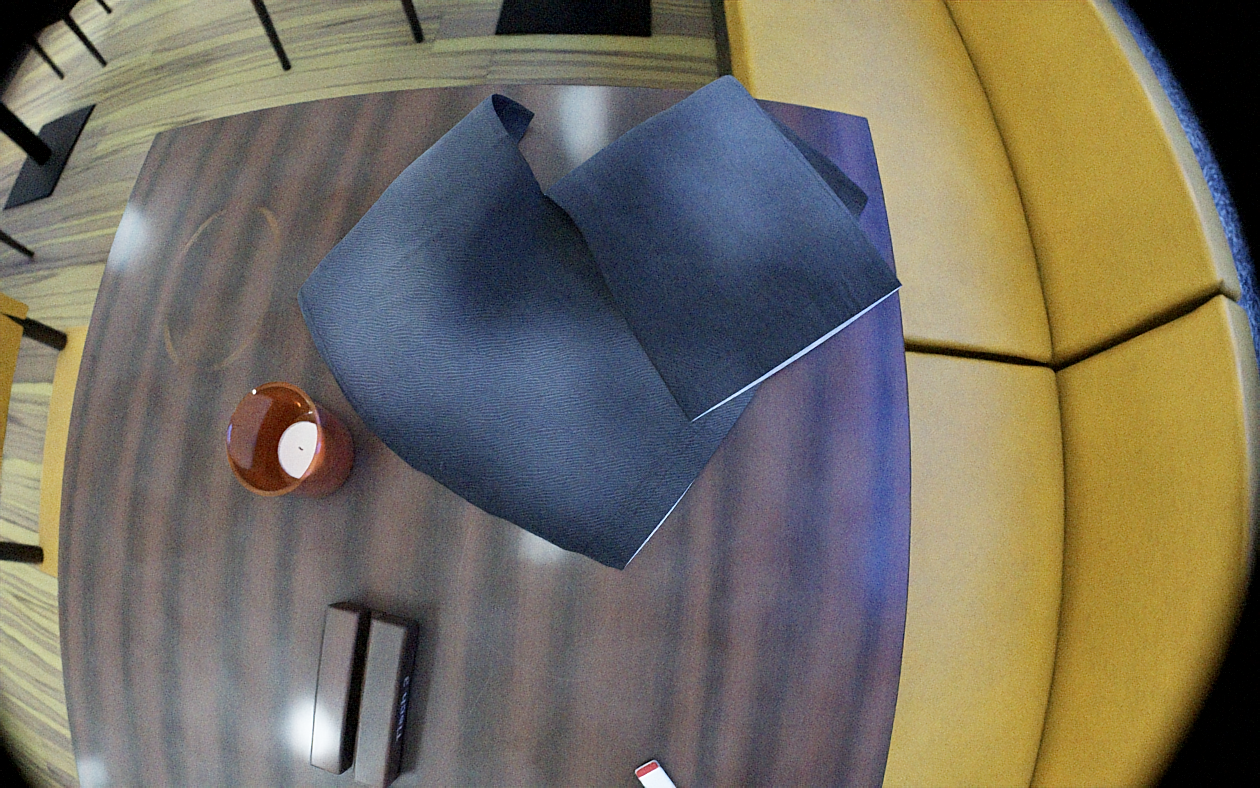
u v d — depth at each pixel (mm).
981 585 643
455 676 369
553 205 423
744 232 425
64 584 376
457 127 398
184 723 355
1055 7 561
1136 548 506
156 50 1467
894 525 386
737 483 394
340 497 394
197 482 396
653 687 367
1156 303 491
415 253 389
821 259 421
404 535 389
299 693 364
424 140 453
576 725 361
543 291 420
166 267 436
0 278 1289
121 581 378
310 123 463
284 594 380
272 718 359
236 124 468
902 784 590
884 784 592
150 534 387
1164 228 461
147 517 390
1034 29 630
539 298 419
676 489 391
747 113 441
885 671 364
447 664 371
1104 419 597
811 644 370
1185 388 444
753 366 405
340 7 1440
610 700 365
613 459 395
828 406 404
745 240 424
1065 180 649
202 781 344
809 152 445
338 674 340
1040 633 624
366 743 330
